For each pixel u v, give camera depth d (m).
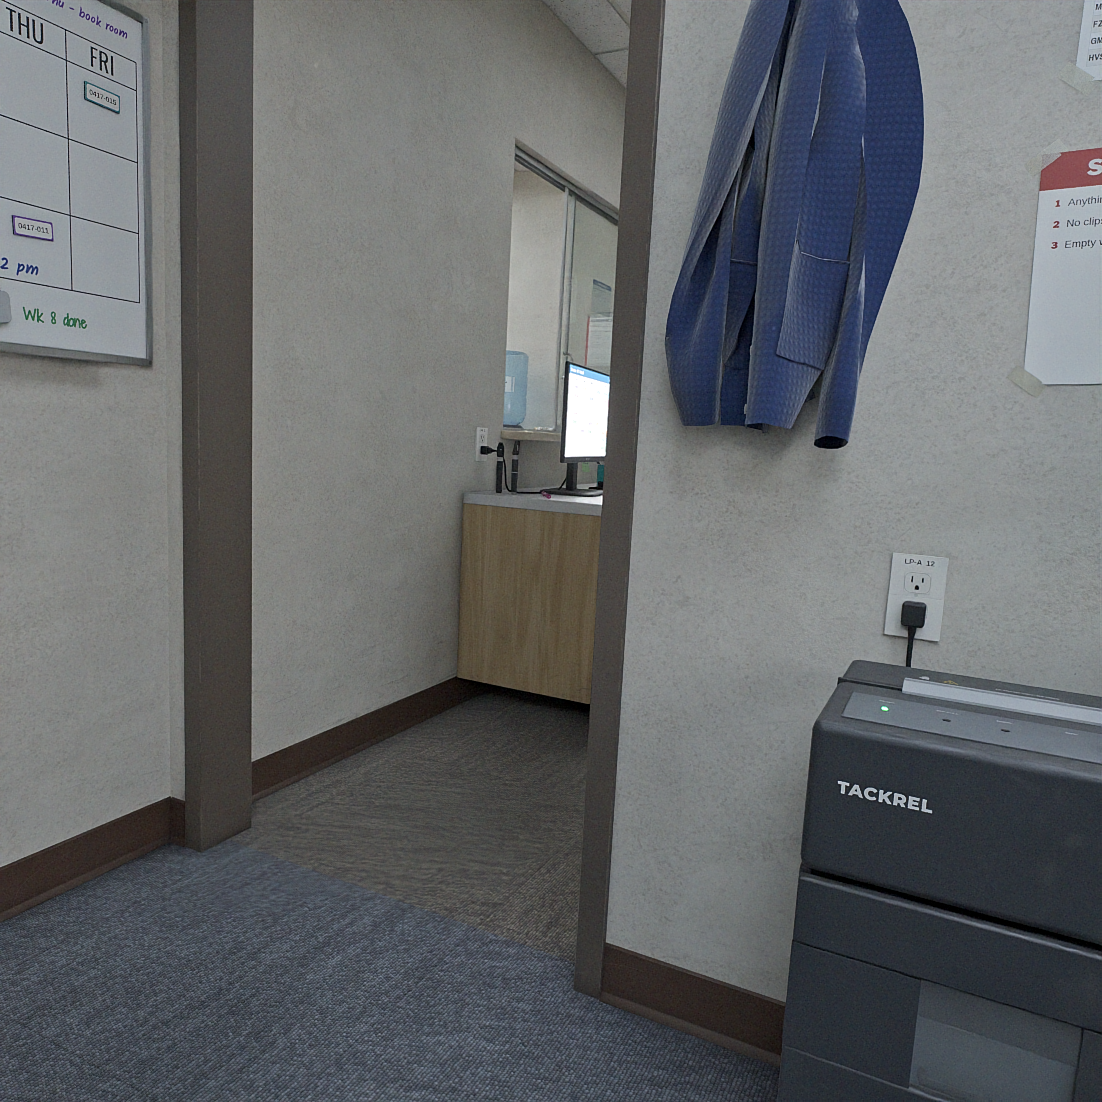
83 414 1.607
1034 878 0.793
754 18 1.080
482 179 2.738
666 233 1.257
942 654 1.144
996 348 1.080
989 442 1.094
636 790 1.368
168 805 1.876
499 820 2.066
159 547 1.789
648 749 1.352
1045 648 1.088
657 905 1.372
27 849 1.599
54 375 1.549
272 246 1.980
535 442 3.256
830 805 0.871
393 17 2.272
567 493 2.893
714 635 1.284
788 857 1.267
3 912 1.563
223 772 1.871
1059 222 1.035
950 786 0.818
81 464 1.614
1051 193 1.036
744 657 1.267
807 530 1.207
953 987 0.831
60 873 1.659
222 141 1.693
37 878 1.617
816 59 1.039
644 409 1.299
